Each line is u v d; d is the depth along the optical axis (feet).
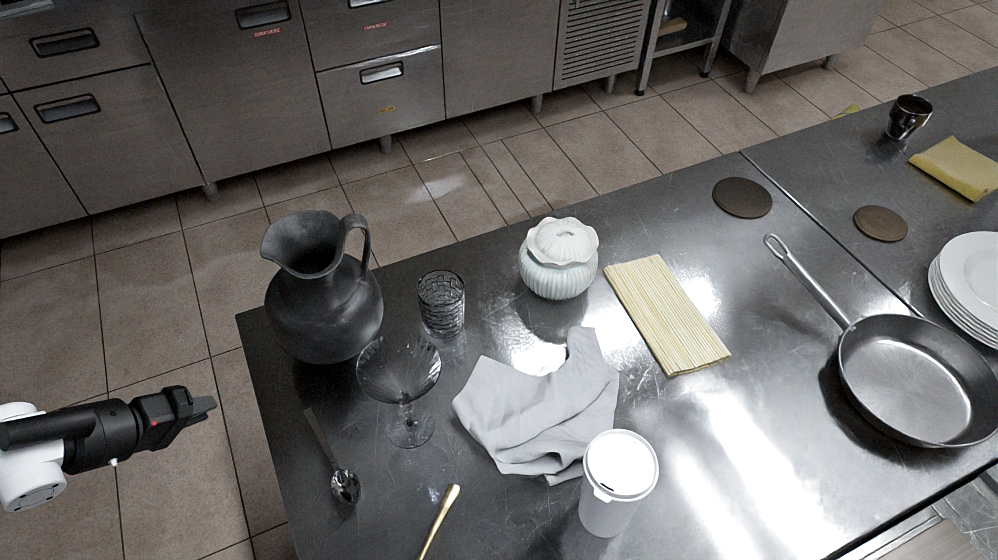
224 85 7.185
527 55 8.675
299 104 7.741
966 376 3.484
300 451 3.208
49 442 2.640
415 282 3.914
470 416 3.264
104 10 6.113
